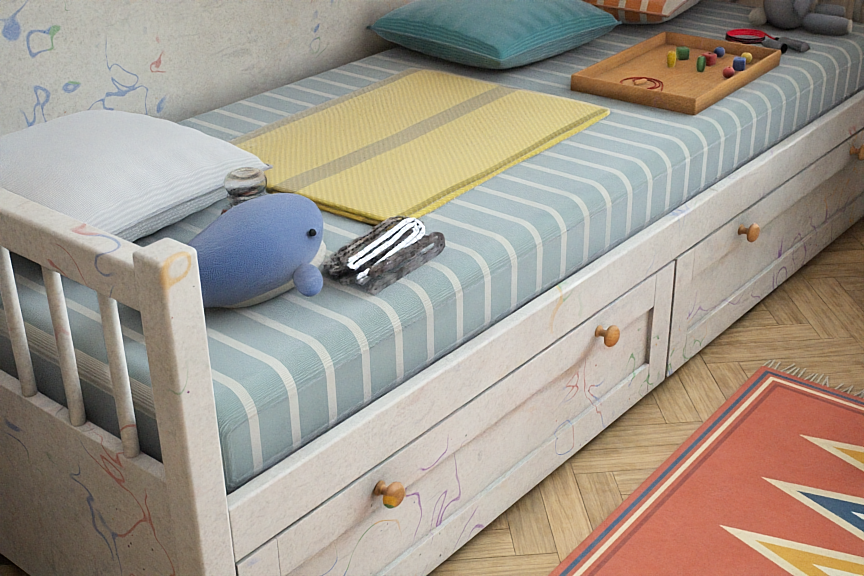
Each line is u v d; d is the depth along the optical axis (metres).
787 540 1.678
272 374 1.308
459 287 1.521
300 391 1.329
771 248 2.269
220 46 2.112
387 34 2.344
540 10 2.263
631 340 1.906
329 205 1.685
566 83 2.196
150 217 1.548
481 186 1.762
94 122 1.696
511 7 2.259
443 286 1.503
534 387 1.686
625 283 1.813
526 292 1.649
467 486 1.635
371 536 1.486
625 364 1.915
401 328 1.445
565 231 1.685
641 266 1.839
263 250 1.384
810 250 2.420
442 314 1.504
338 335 1.381
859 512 1.730
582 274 1.718
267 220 1.402
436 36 2.257
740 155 2.081
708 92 2.043
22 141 1.645
